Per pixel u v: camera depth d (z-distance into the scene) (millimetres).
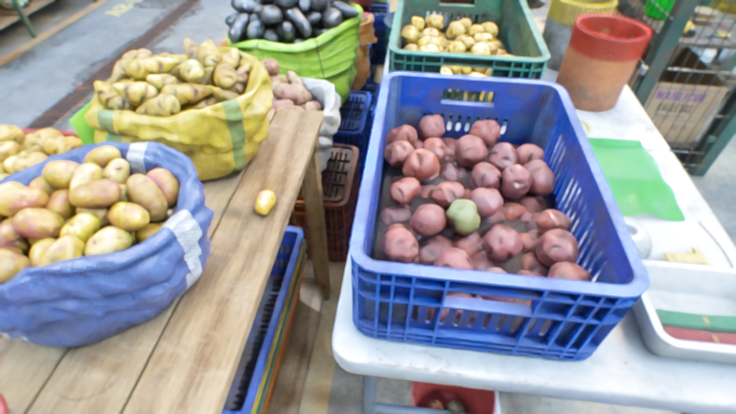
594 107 1064
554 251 619
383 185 840
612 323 514
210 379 573
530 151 785
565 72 1068
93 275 491
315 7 1553
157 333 621
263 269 708
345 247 1609
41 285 466
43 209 537
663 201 834
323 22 1557
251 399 885
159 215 572
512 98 855
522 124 894
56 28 3349
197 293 673
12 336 526
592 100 1052
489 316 608
